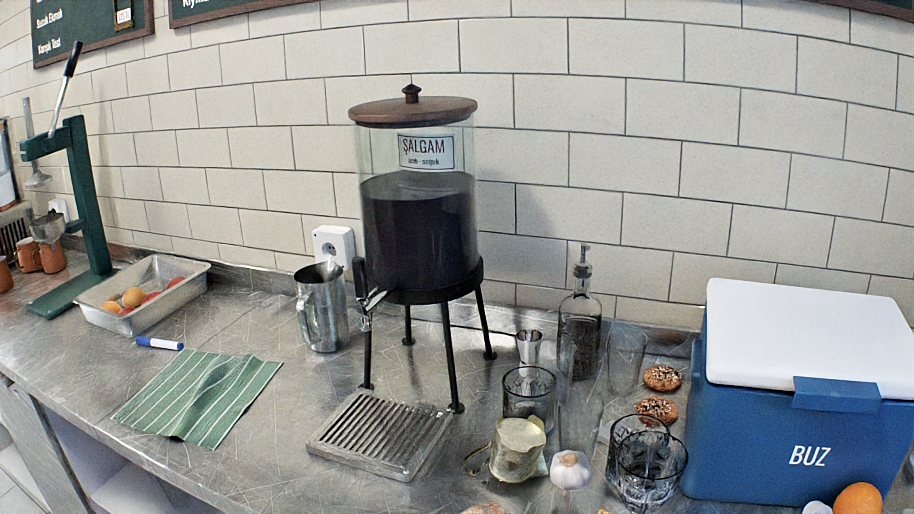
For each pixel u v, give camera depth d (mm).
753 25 808
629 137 962
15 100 1664
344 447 849
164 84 1315
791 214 892
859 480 595
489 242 1135
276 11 1122
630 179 987
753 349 645
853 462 592
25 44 1534
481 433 881
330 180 1222
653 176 969
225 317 1260
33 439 1185
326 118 1171
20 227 1625
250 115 1243
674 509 693
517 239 1110
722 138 898
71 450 1153
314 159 1218
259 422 909
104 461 1258
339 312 1101
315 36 1111
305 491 761
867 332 646
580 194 1032
